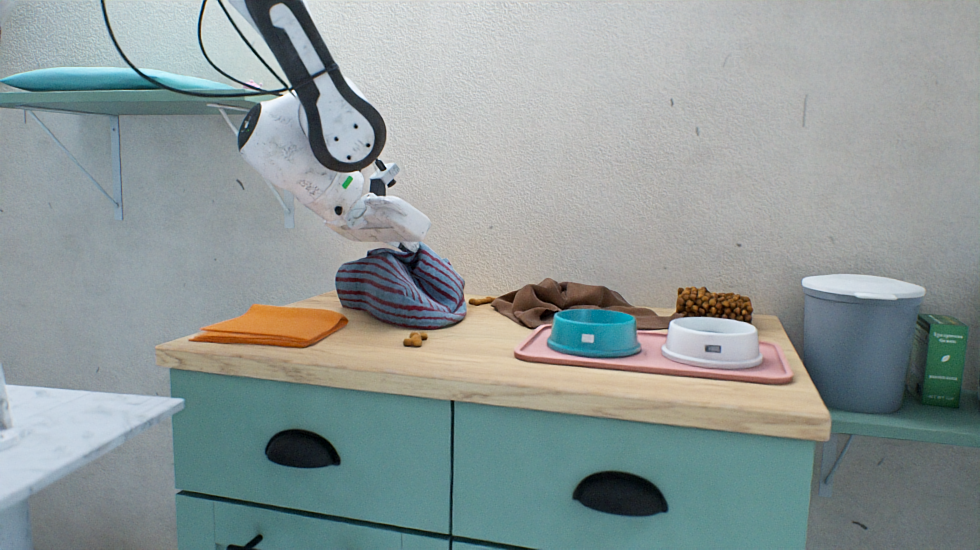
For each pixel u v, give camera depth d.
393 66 1.382
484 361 0.902
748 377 0.833
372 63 1.393
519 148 1.337
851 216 1.200
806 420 0.731
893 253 1.190
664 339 1.033
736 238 1.254
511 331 1.075
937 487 1.217
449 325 1.107
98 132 1.587
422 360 0.900
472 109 1.351
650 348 0.977
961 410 1.075
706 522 0.788
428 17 1.351
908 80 1.151
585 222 1.322
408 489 0.882
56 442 0.709
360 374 0.862
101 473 1.711
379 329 1.067
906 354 1.049
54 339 1.697
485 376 0.836
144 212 1.581
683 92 1.247
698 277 1.280
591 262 1.328
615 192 1.300
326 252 1.472
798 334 1.247
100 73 1.272
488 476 0.851
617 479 0.801
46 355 1.710
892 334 1.030
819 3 1.171
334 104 0.910
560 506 0.831
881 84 1.162
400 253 1.171
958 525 1.216
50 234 1.660
